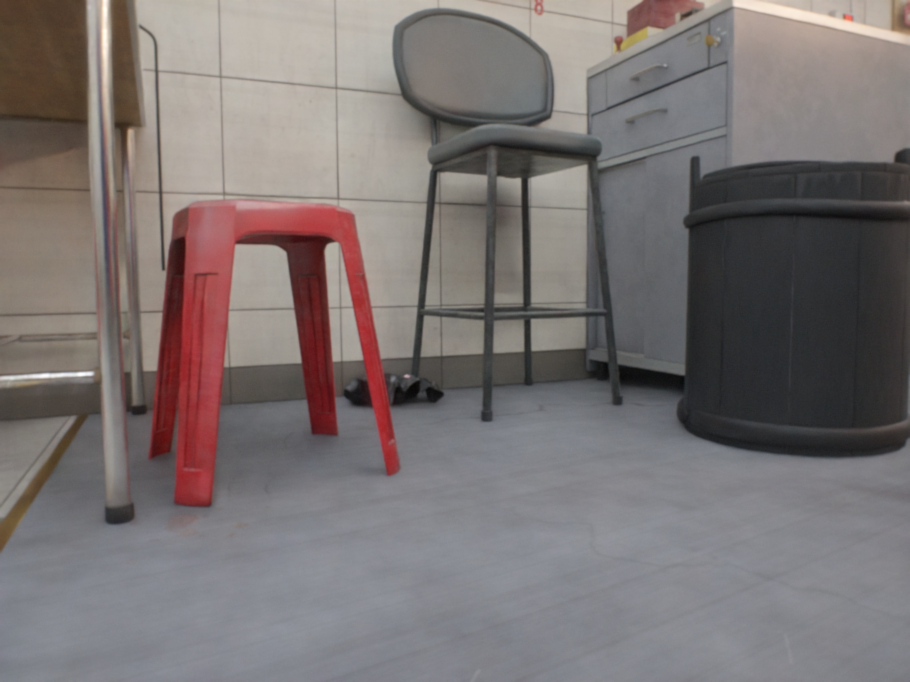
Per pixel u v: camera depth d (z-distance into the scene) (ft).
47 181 5.220
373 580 2.360
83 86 4.267
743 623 2.027
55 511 3.089
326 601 2.203
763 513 2.997
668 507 3.098
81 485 3.499
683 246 5.799
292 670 1.803
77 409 5.419
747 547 2.614
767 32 5.295
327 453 4.155
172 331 3.995
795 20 5.410
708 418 4.335
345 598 2.224
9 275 5.167
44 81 4.142
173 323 3.989
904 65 5.951
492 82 6.379
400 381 5.884
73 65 3.854
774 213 3.934
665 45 5.877
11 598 2.214
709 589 2.259
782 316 3.966
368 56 6.124
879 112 5.862
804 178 3.860
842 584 2.275
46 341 5.168
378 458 4.028
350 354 6.264
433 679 1.759
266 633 1.998
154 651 1.895
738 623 2.028
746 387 4.124
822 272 3.865
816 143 5.587
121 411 2.909
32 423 5.110
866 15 8.573
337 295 6.178
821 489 3.329
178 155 5.573
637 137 6.295
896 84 5.925
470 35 6.286
